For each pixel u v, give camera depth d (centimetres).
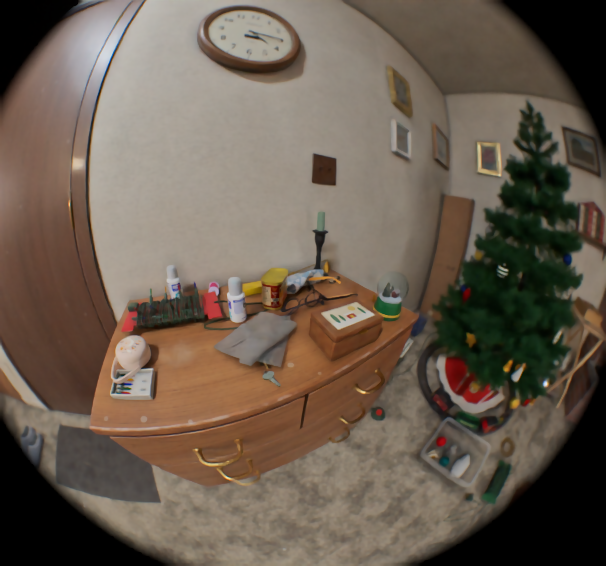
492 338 46.6
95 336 40.0
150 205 43.4
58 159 20.7
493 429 29.7
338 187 73.9
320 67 52.2
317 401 30.5
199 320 40.8
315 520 20.6
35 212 19.2
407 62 73.4
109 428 10.8
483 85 59.5
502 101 54.5
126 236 41.7
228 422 20.7
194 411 19.8
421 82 86.0
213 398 22.9
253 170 55.8
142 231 44.1
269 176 58.9
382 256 103.5
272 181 60.0
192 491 27.1
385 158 83.6
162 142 39.4
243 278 65.0
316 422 35.5
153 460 15.3
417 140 95.8
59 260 28.9
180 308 39.5
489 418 34.5
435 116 104.7
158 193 43.7
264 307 49.4
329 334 31.7
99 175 31.9
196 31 26.5
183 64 31.6
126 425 12.9
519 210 46.0
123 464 23.7
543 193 27.1
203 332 38.2
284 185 62.5
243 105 46.7
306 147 61.8
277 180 60.7
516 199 44.4
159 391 21.3
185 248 52.4
